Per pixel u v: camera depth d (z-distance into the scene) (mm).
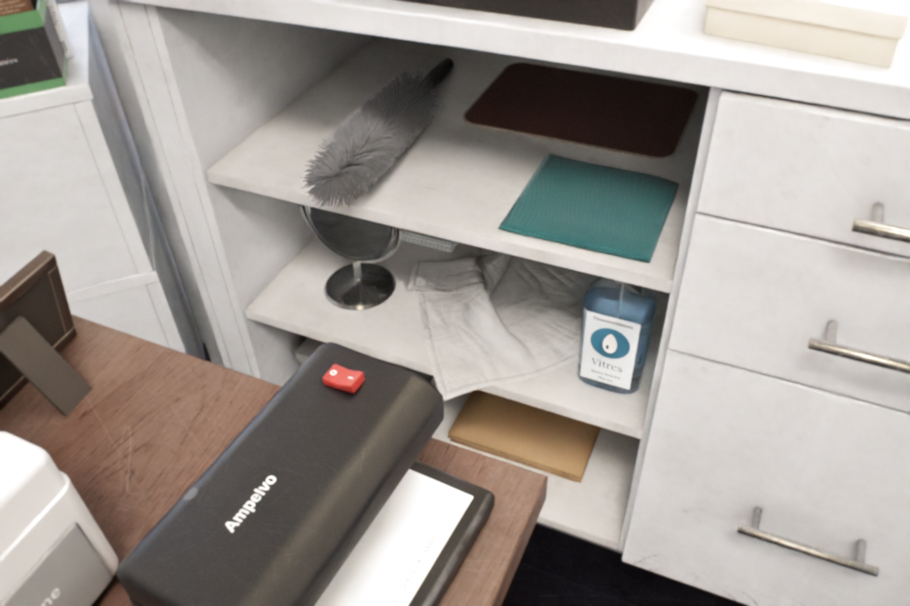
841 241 708
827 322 768
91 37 1136
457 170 1038
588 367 1056
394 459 439
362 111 1009
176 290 1427
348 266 1294
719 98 674
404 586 467
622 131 1098
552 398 1068
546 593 1238
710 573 1110
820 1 625
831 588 1019
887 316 735
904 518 887
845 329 764
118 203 1084
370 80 1260
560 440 1323
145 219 1262
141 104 1022
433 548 486
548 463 1288
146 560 384
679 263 822
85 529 458
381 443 439
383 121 987
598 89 1201
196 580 374
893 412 801
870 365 778
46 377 604
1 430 601
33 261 604
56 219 1067
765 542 1017
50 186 1035
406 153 1077
